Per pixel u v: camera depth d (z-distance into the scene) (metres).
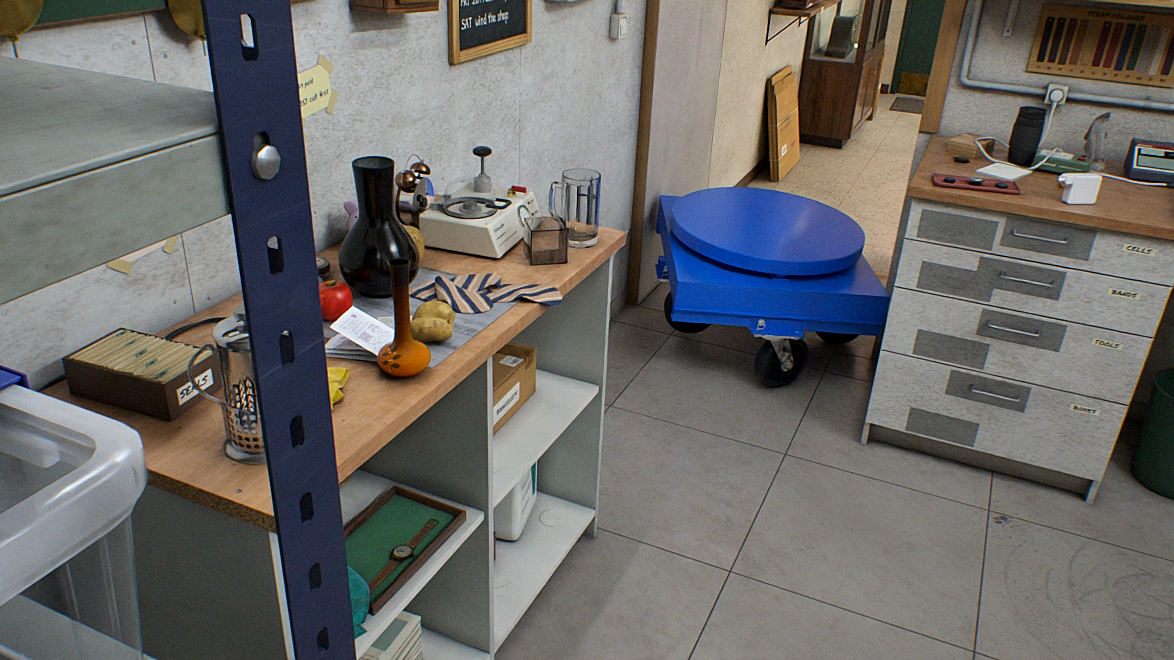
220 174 0.300
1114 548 2.516
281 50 0.309
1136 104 2.737
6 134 0.274
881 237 4.627
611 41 3.052
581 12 2.794
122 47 1.381
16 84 0.331
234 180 0.303
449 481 1.802
